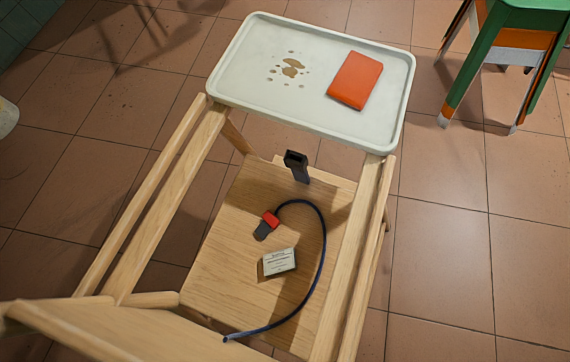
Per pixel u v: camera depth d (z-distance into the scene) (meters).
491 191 1.317
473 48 1.124
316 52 0.672
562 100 1.539
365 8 1.837
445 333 1.076
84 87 1.553
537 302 1.123
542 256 1.196
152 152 1.389
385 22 1.783
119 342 0.317
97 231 1.227
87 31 1.732
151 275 1.155
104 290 0.467
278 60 0.661
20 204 1.275
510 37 1.061
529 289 1.142
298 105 0.608
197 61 1.637
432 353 1.049
